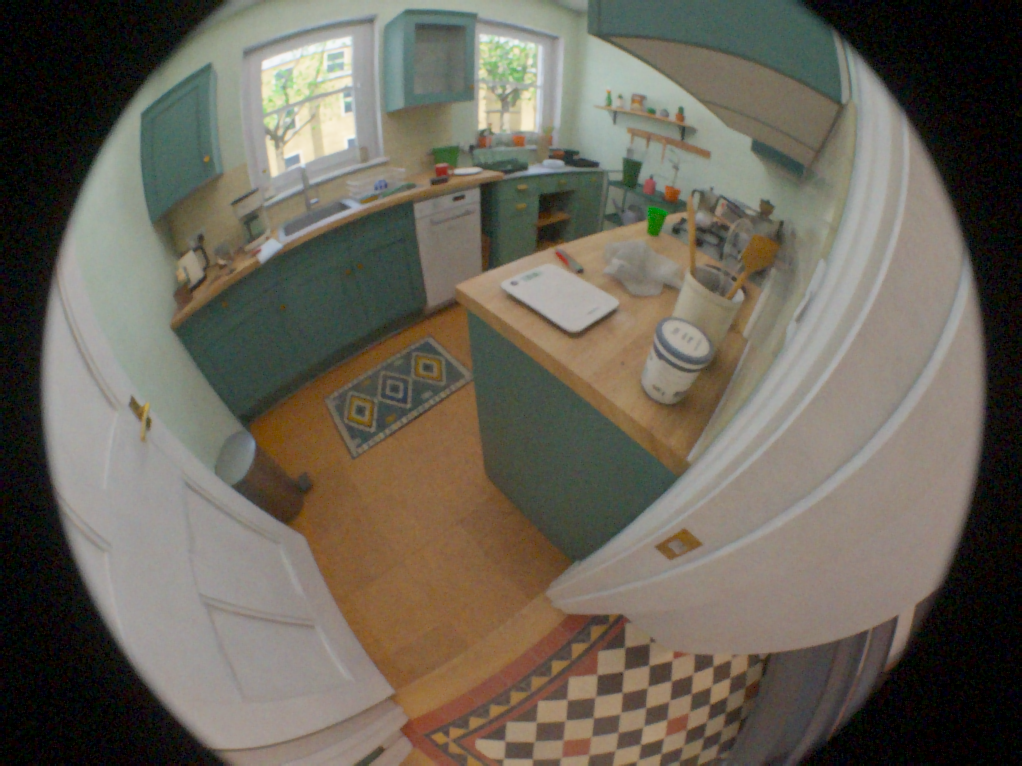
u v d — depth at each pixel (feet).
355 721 1.178
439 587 3.278
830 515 0.283
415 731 1.736
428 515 3.944
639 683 2.263
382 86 3.712
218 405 3.533
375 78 3.539
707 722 1.435
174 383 2.168
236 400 4.023
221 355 3.443
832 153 0.367
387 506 3.978
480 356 2.524
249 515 2.244
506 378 2.362
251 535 2.097
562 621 3.008
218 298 2.958
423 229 5.140
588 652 2.687
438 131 5.353
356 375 5.611
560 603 2.639
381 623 2.831
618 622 2.940
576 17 4.059
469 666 2.554
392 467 4.398
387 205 4.260
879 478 0.180
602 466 1.933
